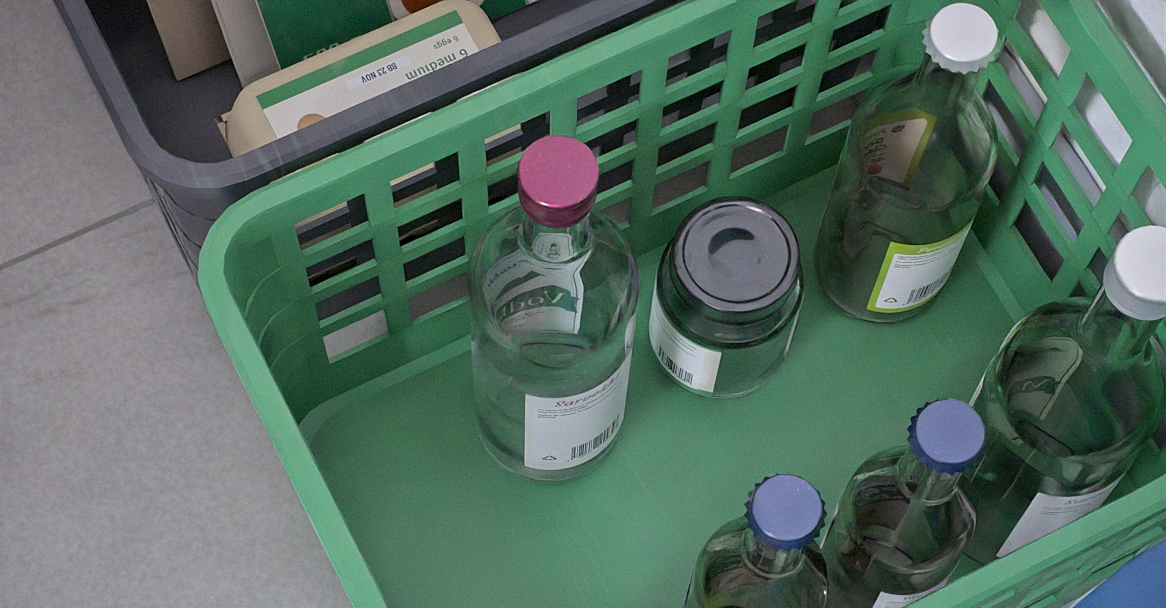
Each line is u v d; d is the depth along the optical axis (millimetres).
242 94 1174
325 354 1135
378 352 1163
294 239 1011
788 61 1267
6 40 1262
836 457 1181
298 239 1083
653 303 1155
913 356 1204
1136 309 901
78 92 1252
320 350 1128
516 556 1157
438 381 1191
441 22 1188
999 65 1123
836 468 1179
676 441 1182
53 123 1244
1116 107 1026
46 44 1262
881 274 1145
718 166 1170
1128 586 594
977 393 1055
